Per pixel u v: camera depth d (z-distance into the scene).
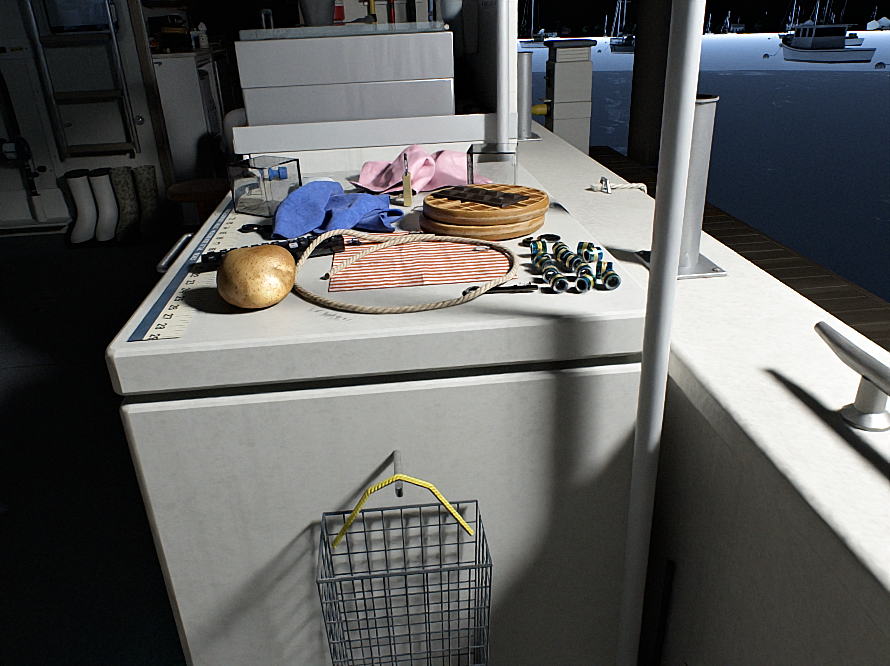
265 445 0.715
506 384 0.713
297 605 0.806
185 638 0.810
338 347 0.679
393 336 0.680
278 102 1.389
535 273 0.805
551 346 0.700
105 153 4.020
